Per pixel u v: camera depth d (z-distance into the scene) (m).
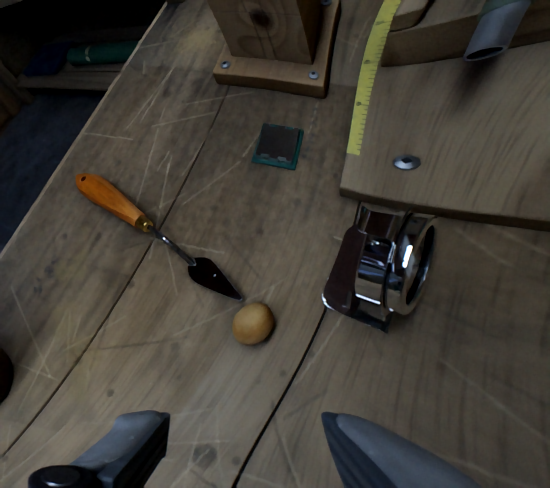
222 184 0.275
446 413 0.127
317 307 0.175
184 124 0.333
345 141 0.213
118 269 0.294
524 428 0.122
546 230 0.140
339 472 0.054
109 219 0.329
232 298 0.213
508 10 0.149
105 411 0.229
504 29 0.144
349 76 0.231
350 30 0.249
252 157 0.267
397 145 0.175
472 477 0.121
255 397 0.170
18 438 0.254
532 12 0.164
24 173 2.044
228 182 0.273
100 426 0.223
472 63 0.178
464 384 0.129
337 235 0.188
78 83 1.894
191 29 0.402
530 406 0.123
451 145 0.161
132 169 0.344
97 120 0.416
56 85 2.019
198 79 0.352
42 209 0.391
